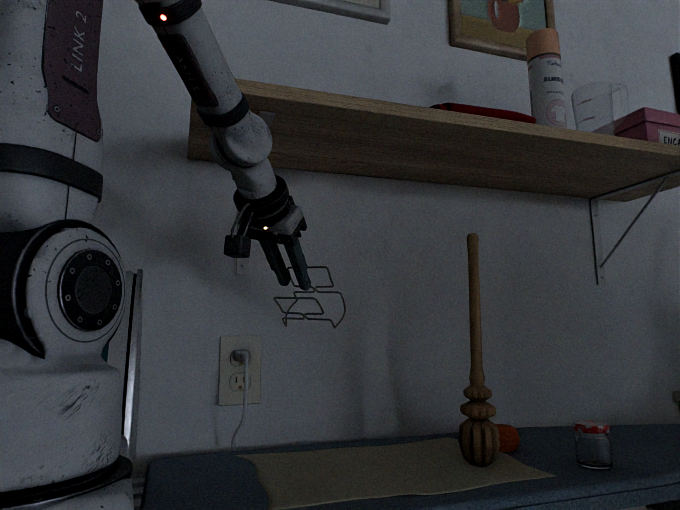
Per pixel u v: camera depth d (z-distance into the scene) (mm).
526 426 985
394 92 1012
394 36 1034
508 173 944
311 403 855
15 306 246
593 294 1094
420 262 968
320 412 858
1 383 237
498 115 767
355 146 799
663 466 652
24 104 265
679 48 1324
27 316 250
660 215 1200
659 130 918
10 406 237
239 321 838
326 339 882
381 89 1003
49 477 242
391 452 740
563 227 1097
